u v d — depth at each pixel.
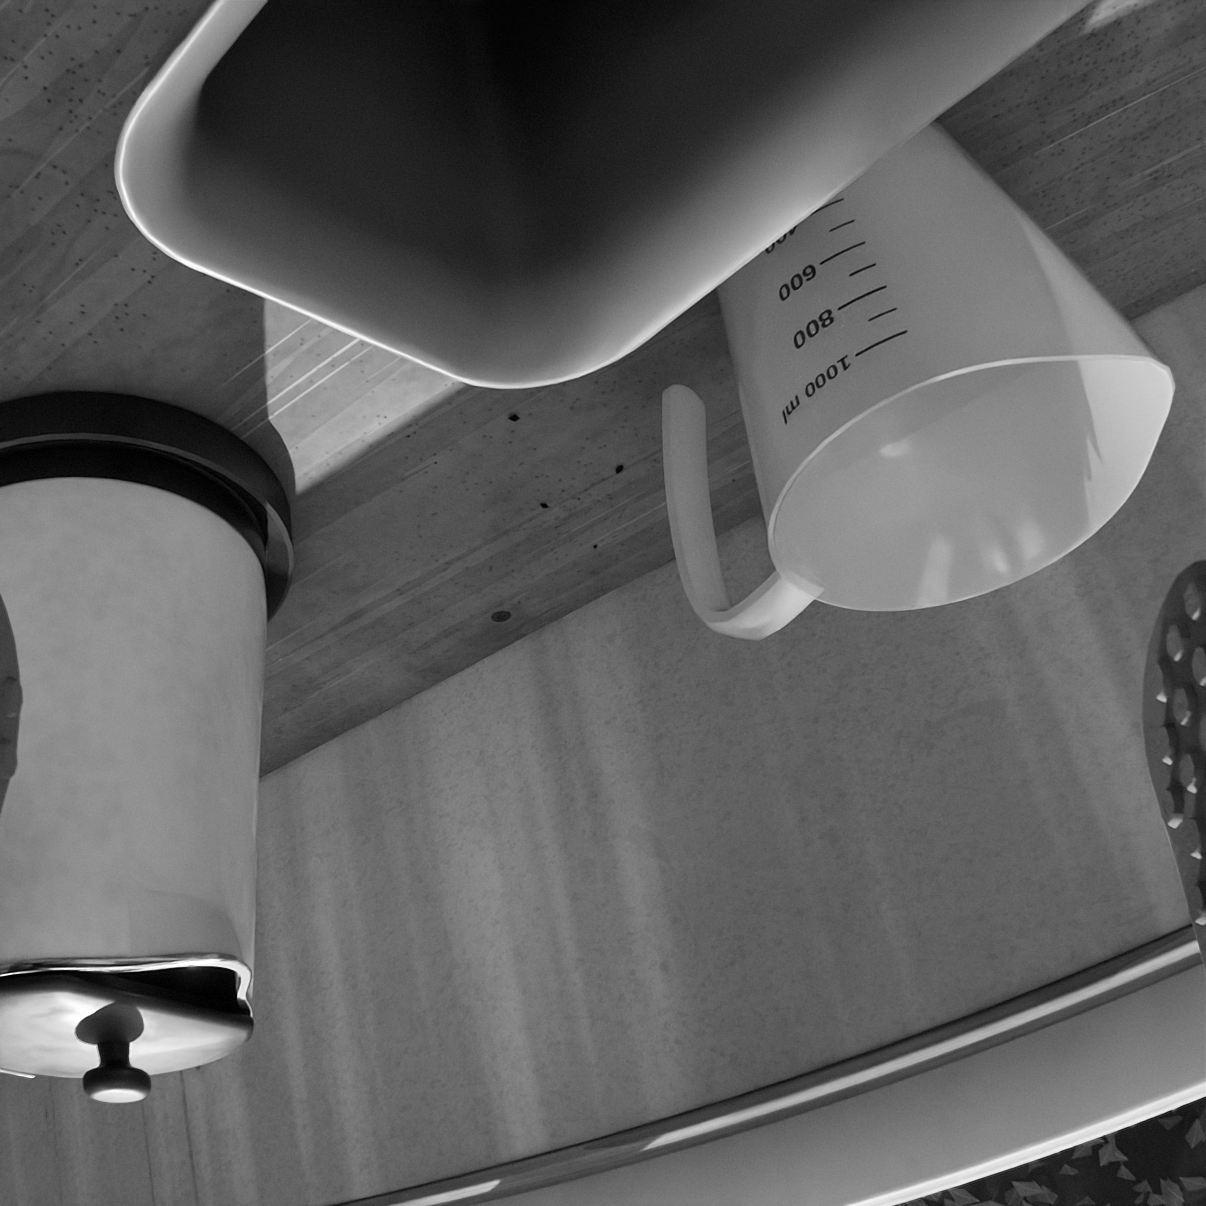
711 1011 0.561
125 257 0.424
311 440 0.526
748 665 0.612
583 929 0.611
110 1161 0.736
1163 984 0.503
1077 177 0.473
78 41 0.346
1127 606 0.520
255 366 0.484
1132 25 0.409
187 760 0.442
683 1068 0.559
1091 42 0.415
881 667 0.574
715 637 0.627
